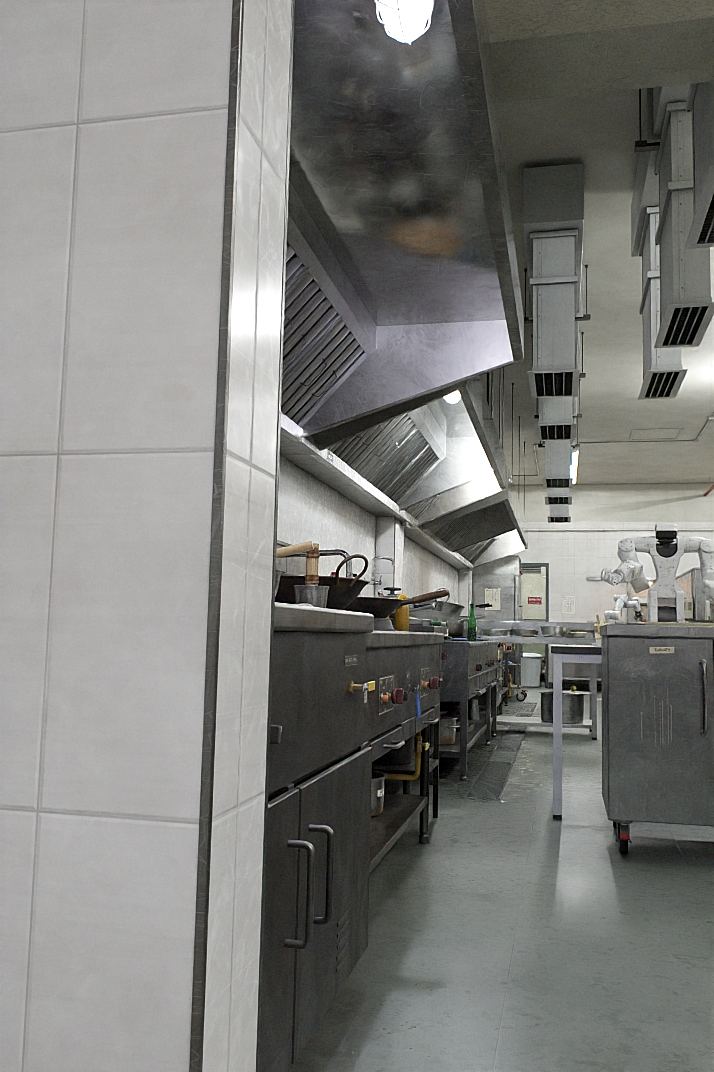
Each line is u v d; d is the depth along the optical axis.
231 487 0.776
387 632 2.635
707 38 2.500
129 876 0.734
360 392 4.234
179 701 0.741
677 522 15.131
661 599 5.460
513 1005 2.127
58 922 0.743
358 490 5.686
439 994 2.182
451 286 3.740
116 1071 0.720
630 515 15.306
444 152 2.701
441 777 5.493
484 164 2.397
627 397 9.901
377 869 3.321
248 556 0.818
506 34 2.533
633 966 2.399
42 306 0.807
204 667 0.739
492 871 3.332
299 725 1.673
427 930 2.651
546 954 2.474
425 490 6.749
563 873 3.327
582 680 15.196
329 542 5.587
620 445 12.369
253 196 0.830
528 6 2.528
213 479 0.753
